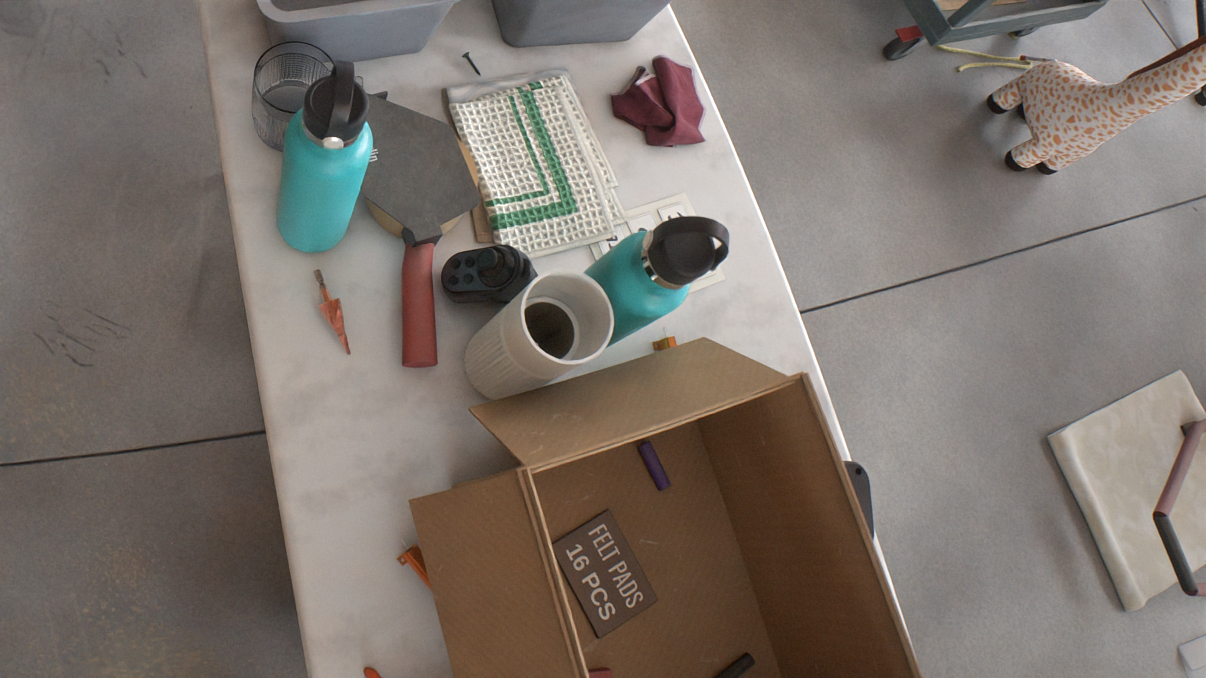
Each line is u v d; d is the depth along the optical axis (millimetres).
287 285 809
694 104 897
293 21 785
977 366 1487
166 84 1772
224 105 902
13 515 1357
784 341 783
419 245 788
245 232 835
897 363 1494
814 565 575
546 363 611
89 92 1759
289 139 665
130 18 1850
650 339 785
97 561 1326
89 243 1602
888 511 1352
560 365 605
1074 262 1602
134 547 1340
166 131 1720
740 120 1765
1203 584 1166
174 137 1713
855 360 1499
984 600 1263
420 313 756
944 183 1698
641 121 892
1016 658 1208
